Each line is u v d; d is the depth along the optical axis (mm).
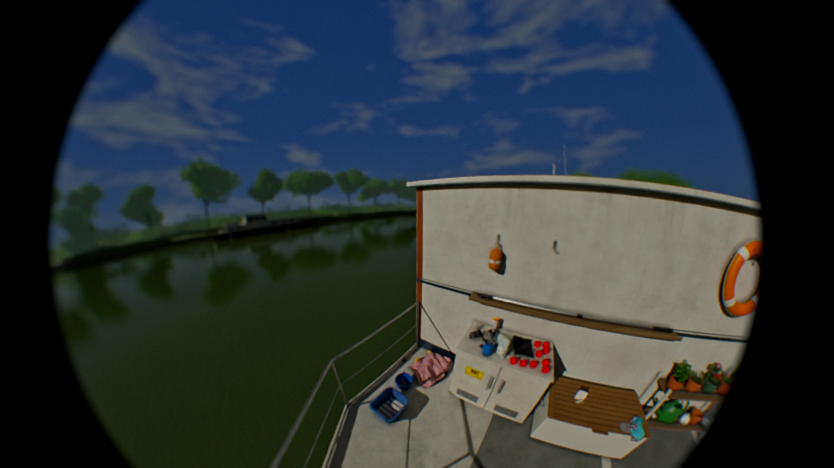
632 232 693
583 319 930
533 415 1000
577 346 996
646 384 507
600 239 862
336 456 792
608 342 817
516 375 970
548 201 1079
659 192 513
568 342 1050
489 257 1378
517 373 965
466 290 1643
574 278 1015
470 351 1220
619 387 684
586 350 940
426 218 1805
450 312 1799
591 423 531
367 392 1468
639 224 650
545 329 1185
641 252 654
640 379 560
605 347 830
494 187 1329
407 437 1006
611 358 782
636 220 663
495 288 1455
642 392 513
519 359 1049
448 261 1725
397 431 1063
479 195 1423
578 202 935
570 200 972
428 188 1728
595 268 902
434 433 1031
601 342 858
